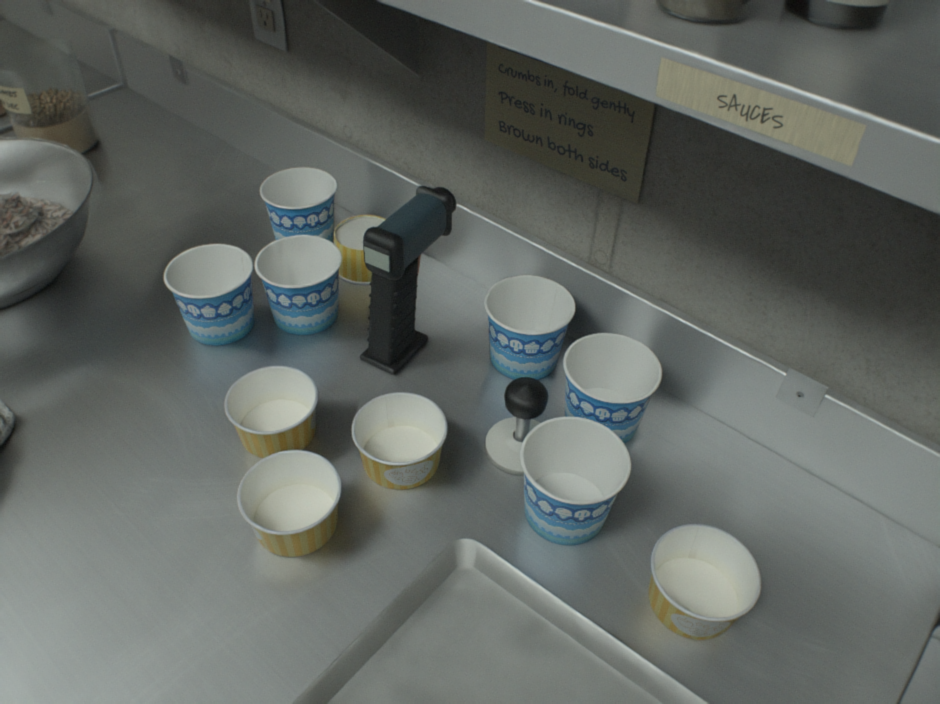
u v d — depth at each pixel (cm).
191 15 114.5
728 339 77.7
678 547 69.2
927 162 35.0
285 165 115.5
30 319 91.8
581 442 73.6
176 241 103.8
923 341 64.8
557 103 77.5
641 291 82.9
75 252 101.6
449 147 92.0
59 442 78.4
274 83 109.2
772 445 80.1
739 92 39.4
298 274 94.6
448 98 87.9
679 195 74.0
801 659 63.9
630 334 85.7
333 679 60.1
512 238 90.5
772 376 75.6
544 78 76.9
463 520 73.2
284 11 99.4
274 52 105.4
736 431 82.2
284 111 110.3
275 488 74.2
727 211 71.3
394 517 73.2
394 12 80.8
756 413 79.3
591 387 84.9
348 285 98.0
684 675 62.8
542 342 82.0
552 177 83.6
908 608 67.5
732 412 81.5
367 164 101.8
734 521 73.9
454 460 78.4
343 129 104.0
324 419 81.8
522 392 73.0
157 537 70.8
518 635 64.7
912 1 47.8
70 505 72.9
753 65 39.2
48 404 82.1
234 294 85.2
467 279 99.5
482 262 96.4
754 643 64.9
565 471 76.3
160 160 119.0
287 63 104.7
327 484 73.4
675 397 85.5
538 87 78.0
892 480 72.2
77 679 60.9
